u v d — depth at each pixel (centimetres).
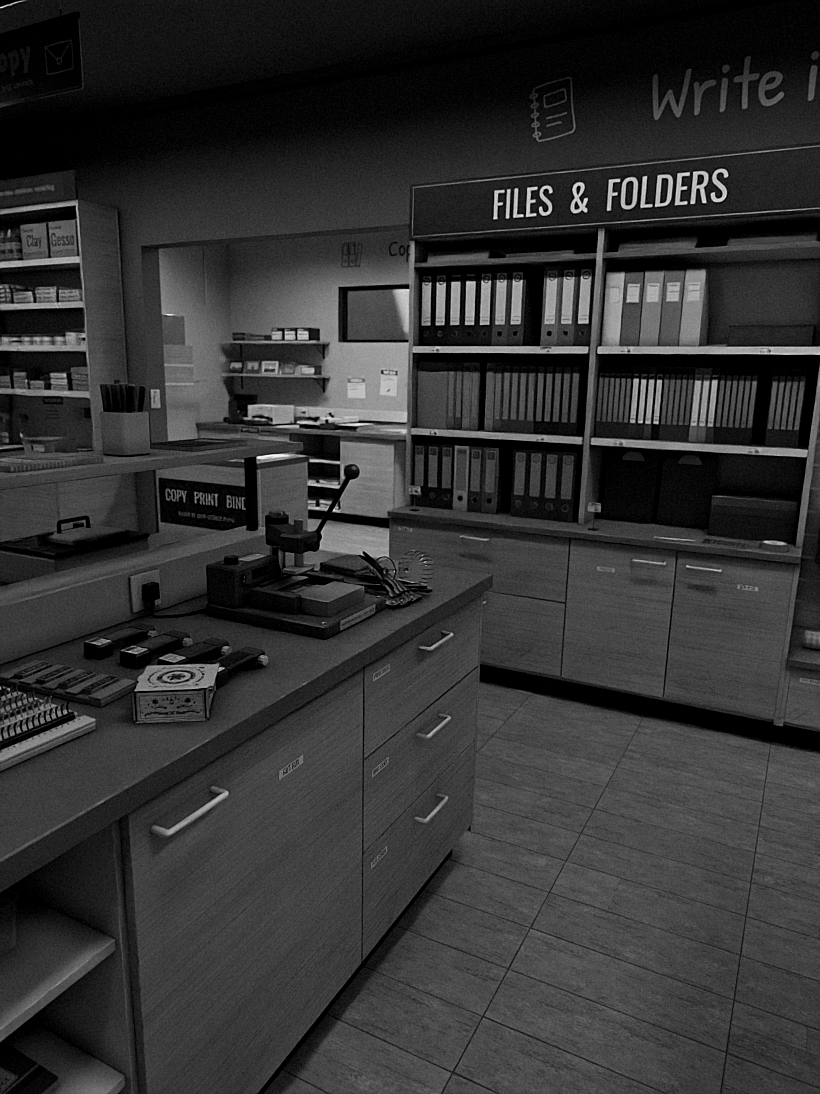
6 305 502.9
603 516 366.0
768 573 301.9
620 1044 172.3
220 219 449.9
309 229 424.0
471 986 187.9
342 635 165.5
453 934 205.2
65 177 456.7
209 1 333.4
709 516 344.7
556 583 343.2
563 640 348.2
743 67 316.6
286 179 424.8
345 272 776.1
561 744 312.6
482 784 280.8
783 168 287.2
